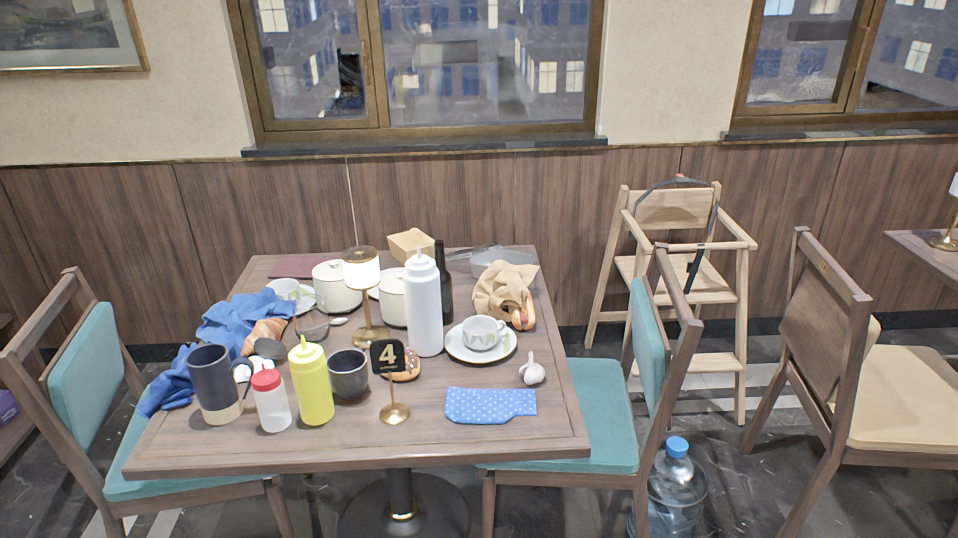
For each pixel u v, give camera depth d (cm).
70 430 139.5
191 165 225.4
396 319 150.9
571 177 235.0
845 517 190.8
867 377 175.3
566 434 119.8
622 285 260.7
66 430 138.1
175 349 265.7
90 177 225.8
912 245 188.5
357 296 159.7
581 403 168.0
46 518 196.4
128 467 114.4
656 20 209.3
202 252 243.3
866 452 157.9
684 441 167.8
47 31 200.6
